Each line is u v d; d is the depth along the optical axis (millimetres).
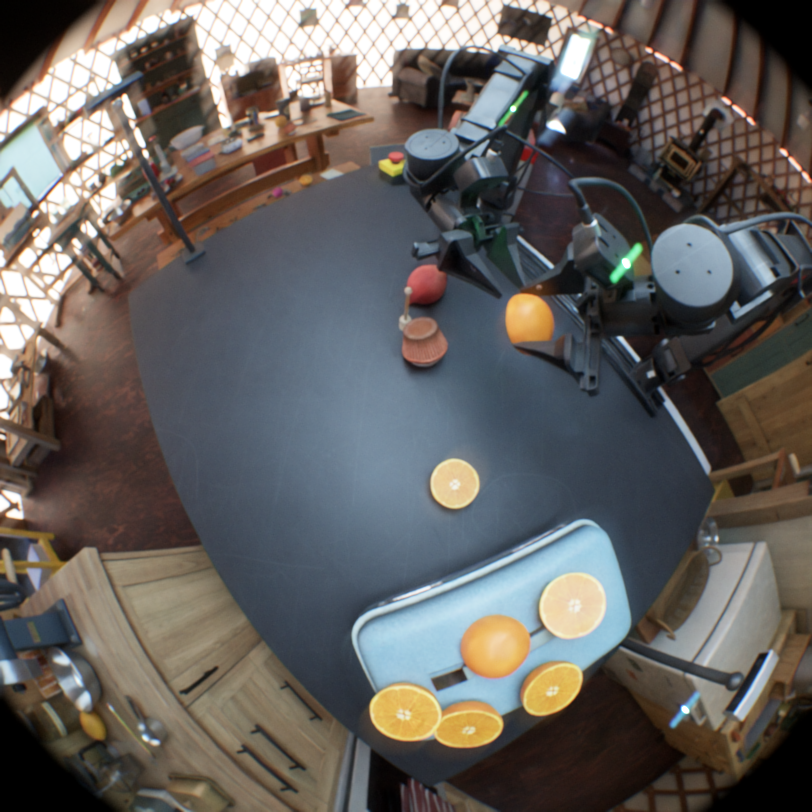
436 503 454
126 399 1363
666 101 2145
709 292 124
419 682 230
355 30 2330
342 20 2083
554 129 2268
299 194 697
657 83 1964
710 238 117
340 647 362
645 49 1539
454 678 225
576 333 586
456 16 2218
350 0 1726
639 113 2711
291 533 421
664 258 145
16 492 881
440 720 185
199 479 434
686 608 566
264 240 625
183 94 1570
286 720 552
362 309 566
